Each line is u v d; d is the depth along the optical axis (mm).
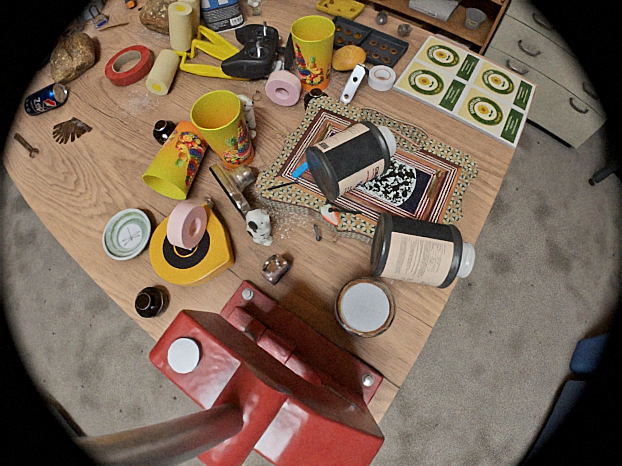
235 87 591
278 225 481
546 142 1536
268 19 669
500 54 1314
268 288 446
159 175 433
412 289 437
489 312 1239
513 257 1319
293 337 407
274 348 369
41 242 1446
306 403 192
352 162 380
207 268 430
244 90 587
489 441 1054
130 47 629
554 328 1194
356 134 387
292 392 197
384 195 448
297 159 479
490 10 1449
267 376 173
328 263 456
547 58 1160
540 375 1129
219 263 432
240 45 638
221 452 145
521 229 1364
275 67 590
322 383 297
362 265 453
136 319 436
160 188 498
